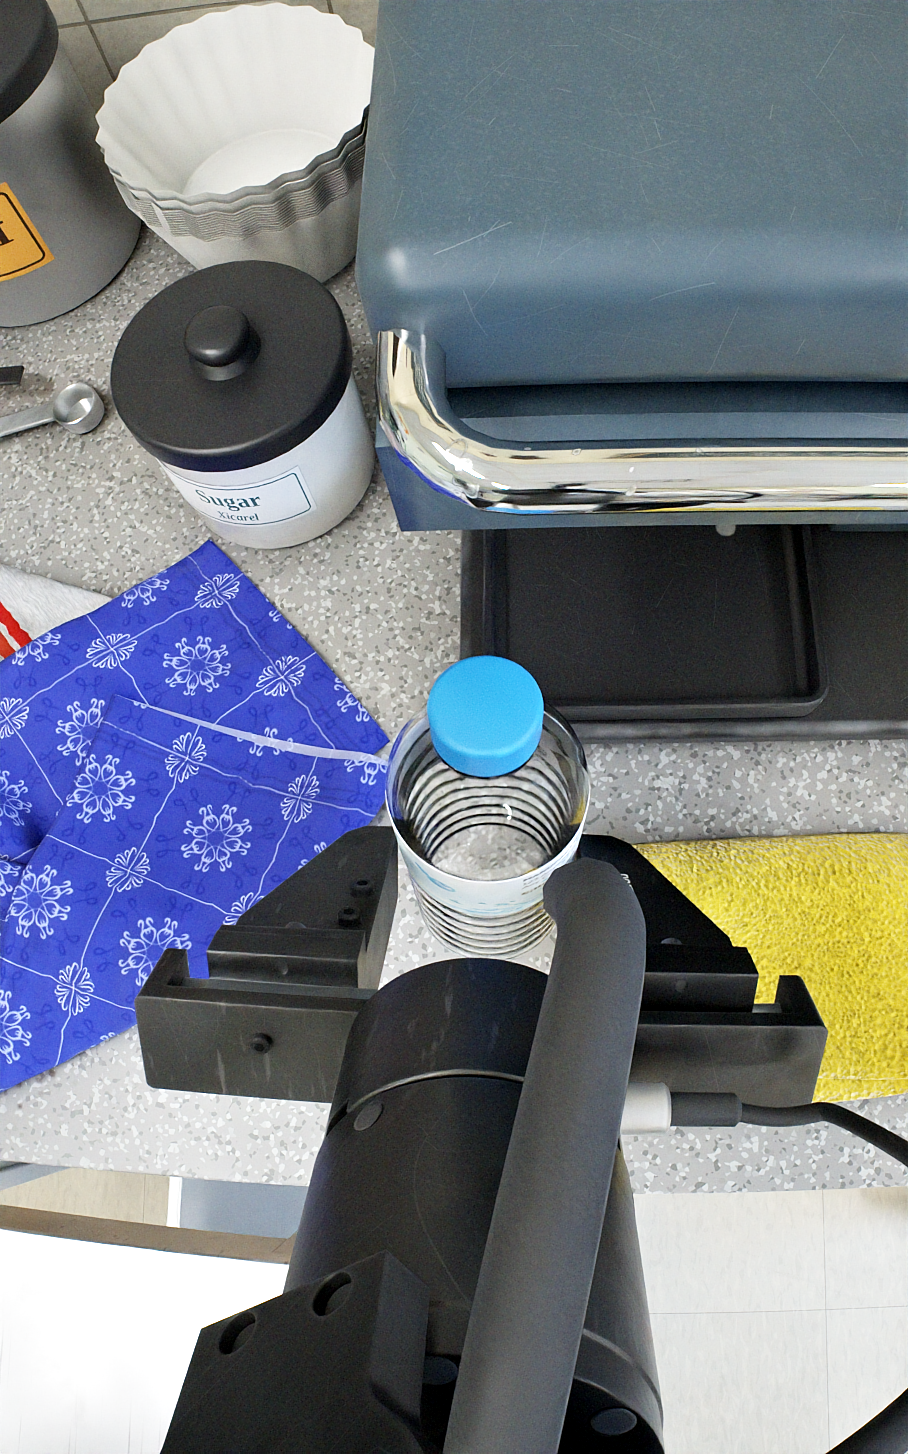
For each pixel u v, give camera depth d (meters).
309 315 0.390
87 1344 0.429
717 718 0.396
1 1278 0.441
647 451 0.166
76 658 0.430
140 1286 0.436
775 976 0.377
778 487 0.165
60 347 0.517
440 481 0.172
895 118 0.164
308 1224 0.139
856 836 0.392
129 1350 0.427
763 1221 1.151
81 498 0.484
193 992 0.200
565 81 0.172
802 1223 1.146
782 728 0.393
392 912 0.278
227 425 0.377
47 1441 0.416
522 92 0.172
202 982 0.213
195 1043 0.201
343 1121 0.157
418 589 0.452
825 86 0.167
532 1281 0.053
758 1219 1.152
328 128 0.503
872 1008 0.369
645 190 0.162
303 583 0.458
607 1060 0.062
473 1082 0.153
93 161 0.472
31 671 0.425
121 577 0.468
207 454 0.375
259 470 0.395
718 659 0.398
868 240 0.157
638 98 0.169
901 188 0.158
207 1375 0.106
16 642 0.444
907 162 0.160
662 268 0.161
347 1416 0.088
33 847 0.407
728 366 0.183
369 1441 0.084
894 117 0.164
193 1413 0.101
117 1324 0.431
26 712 0.421
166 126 0.482
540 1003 0.180
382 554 0.459
